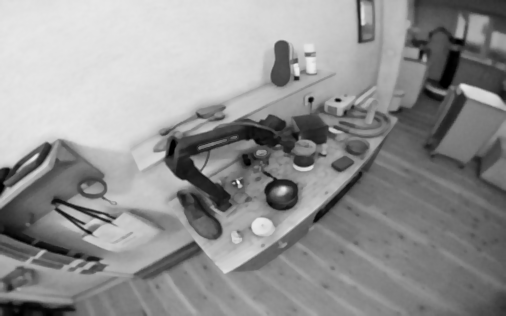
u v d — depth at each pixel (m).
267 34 0.637
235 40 0.582
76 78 0.365
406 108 2.068
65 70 0.333
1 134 0.277
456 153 1.117
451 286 0.453
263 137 0.572
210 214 0.725
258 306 0.792
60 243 0.546
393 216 1.071
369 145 0.777
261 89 0.752
